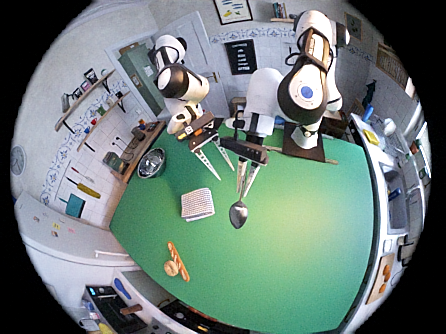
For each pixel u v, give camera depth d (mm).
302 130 590
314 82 136
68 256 209
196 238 580
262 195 615
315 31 93
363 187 424
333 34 108
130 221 728
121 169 1017
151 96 2515
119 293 398
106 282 412
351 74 701
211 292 408
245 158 362
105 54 581
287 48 945
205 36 999
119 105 1068
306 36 112
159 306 419
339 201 460
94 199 954
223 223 591
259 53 1167
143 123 1400
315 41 107
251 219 567
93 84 564
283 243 464
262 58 1220
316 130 538
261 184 648
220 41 1145
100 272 400
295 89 153
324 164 591
